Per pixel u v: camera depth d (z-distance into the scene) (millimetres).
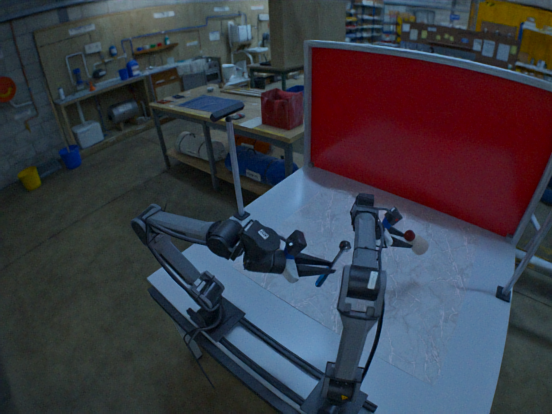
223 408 1258
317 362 797
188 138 3052
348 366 541
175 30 4621
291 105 1922
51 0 2845
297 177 1660
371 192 1510
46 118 3470
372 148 1444
